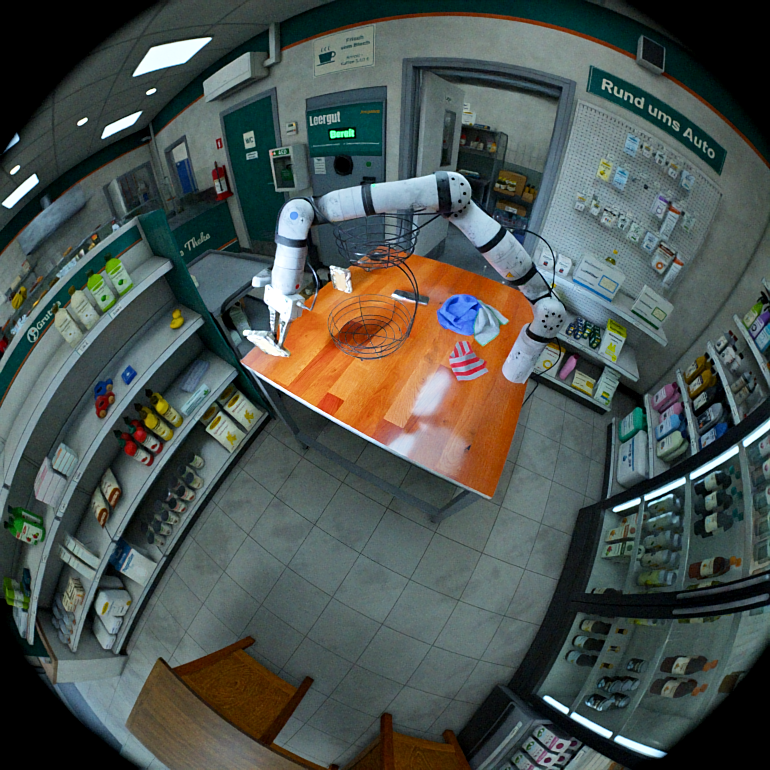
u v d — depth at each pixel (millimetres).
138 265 710
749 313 390
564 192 1074
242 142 1662
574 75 422
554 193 1130
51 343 404
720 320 778
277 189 1905
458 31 447
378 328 963
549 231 1332
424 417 758
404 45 638
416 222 1971
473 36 454
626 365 1381
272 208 2322
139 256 694
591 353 1446
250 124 1455
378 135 1326
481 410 774
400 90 976
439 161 1723
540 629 878
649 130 414
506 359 896
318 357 878
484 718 513
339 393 797
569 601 846
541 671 603
